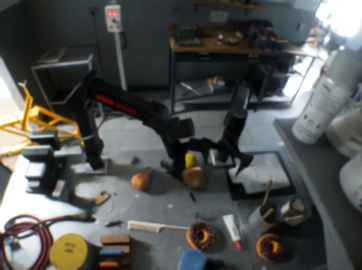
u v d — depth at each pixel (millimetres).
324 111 336
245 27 2219
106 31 2051
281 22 2195
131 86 2645
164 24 2095
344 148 389
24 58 1736
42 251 581
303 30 2240
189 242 654
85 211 708
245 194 809
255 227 685
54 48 1878
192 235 652
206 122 2399
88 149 720
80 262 514
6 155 1817
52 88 2375
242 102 777
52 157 780
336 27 4723
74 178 799
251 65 2568
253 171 880
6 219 637
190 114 2475
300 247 664
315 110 350
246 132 2336
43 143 805
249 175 864
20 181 755
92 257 576
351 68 268
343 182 326
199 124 2367
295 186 851
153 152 930
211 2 1752
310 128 374
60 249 530
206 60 1947
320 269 537
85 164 852
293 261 629
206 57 1921
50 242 603
